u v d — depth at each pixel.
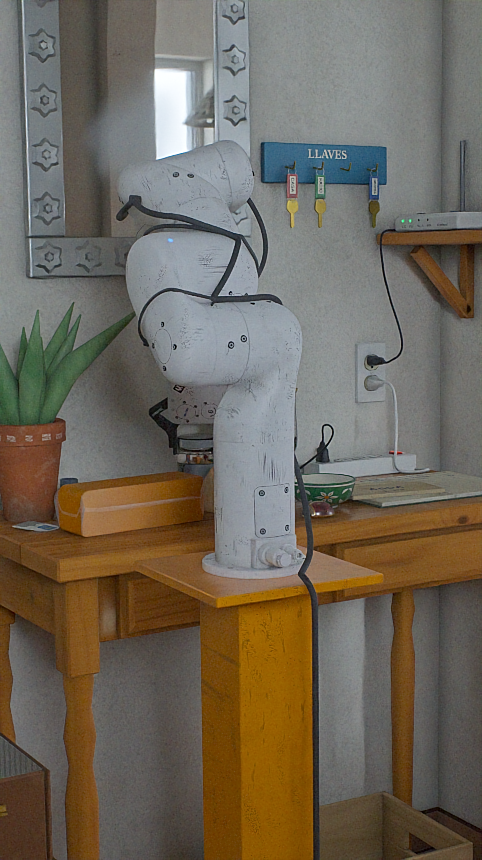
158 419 2.254
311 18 2.433
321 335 2.512
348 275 2.530
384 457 2.510
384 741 2.687
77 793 1.895
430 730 2.746
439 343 2.658
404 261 2.594
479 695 2.638
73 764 1.896
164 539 1.942
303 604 1.596
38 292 2.215
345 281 2.528
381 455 2.530
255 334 1.531
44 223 2.187
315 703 1.503
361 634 2.630
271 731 1.593
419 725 2.729
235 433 1.555
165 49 2.277
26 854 1.778
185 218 1.589
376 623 2.647
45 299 2.223
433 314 2.643
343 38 2.472
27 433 2.041
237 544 1.571
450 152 2.591
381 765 2.689
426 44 2.570
